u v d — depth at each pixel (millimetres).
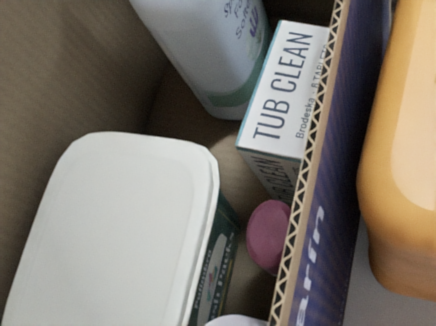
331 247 262
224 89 408
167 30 332
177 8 313
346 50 229
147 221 318
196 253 310
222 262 376
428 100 224
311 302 219
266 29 447
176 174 330
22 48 305
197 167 330
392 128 220
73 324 294
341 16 204
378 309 402
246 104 441
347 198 313
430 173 211
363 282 410
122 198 325
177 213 319
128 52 425
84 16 361
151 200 323
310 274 206
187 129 467
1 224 303
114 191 327
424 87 227
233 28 366
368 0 294
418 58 233
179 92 483
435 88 226
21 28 301
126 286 302
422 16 242
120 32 410
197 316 332
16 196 314
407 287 350
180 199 323
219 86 403
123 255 310
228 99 424
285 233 307
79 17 356
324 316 272
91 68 378
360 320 399
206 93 415
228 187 443
